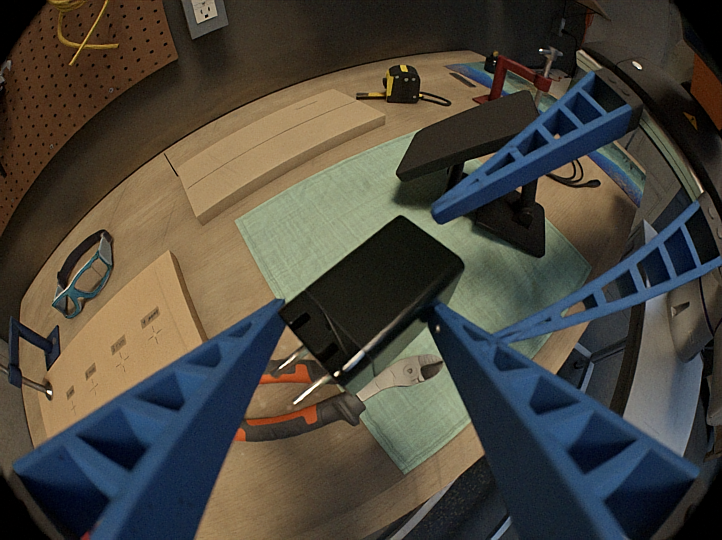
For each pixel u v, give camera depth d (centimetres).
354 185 32.2
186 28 25.7
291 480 17.7
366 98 43.7
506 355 5.7
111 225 32.7
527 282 25.4
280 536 14.7
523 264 26.4
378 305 8.0
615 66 5.3
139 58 24.1
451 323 7.6
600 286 5.7
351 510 16.4
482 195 8.7
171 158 39.3
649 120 5.0
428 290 8.2
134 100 29.5
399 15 45.7
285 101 44.9
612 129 6.3
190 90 36.3
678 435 15.9
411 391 21.2
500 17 56.3
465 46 63.1
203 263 28.1
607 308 5.5
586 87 6.6
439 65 54.0
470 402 5.5
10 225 17.5
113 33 15.3
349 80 48.4
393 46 53.3
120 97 26.8
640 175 36.3
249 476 17.7
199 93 38.0
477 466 84.7
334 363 7.2
